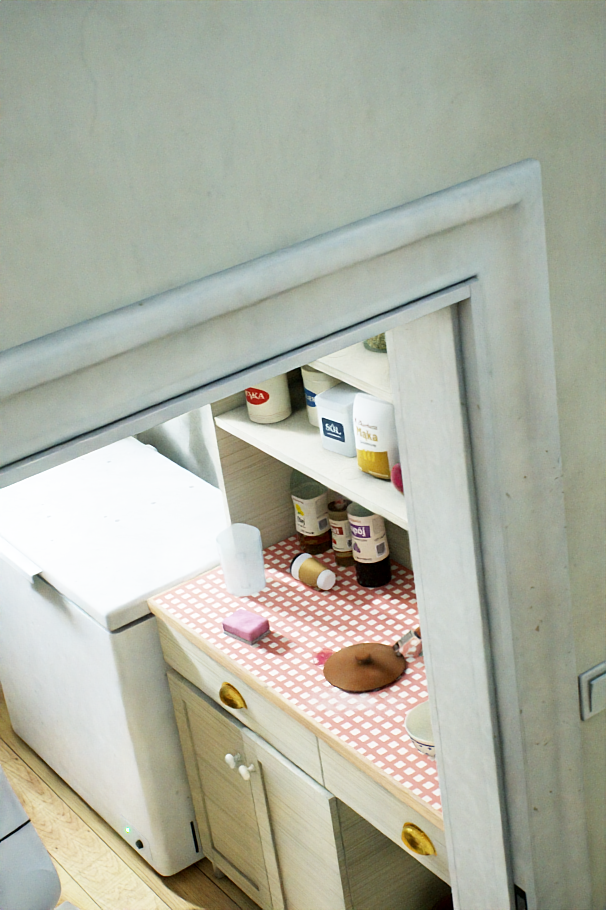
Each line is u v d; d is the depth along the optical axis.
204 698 3.890
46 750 4.711
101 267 1.845
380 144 2.019
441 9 2.012
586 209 2.256
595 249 2.289
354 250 2.005
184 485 4.426
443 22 2.020
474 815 2.626
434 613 2.503
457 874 2.746
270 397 3.749
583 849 2.628
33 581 4.153
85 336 1.828
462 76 2.062
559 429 2.354
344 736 3.351
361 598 3.802
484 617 2.379
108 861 4.413
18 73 1.720
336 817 3.538
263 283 1.941
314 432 3.708
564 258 2.259
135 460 4.594
